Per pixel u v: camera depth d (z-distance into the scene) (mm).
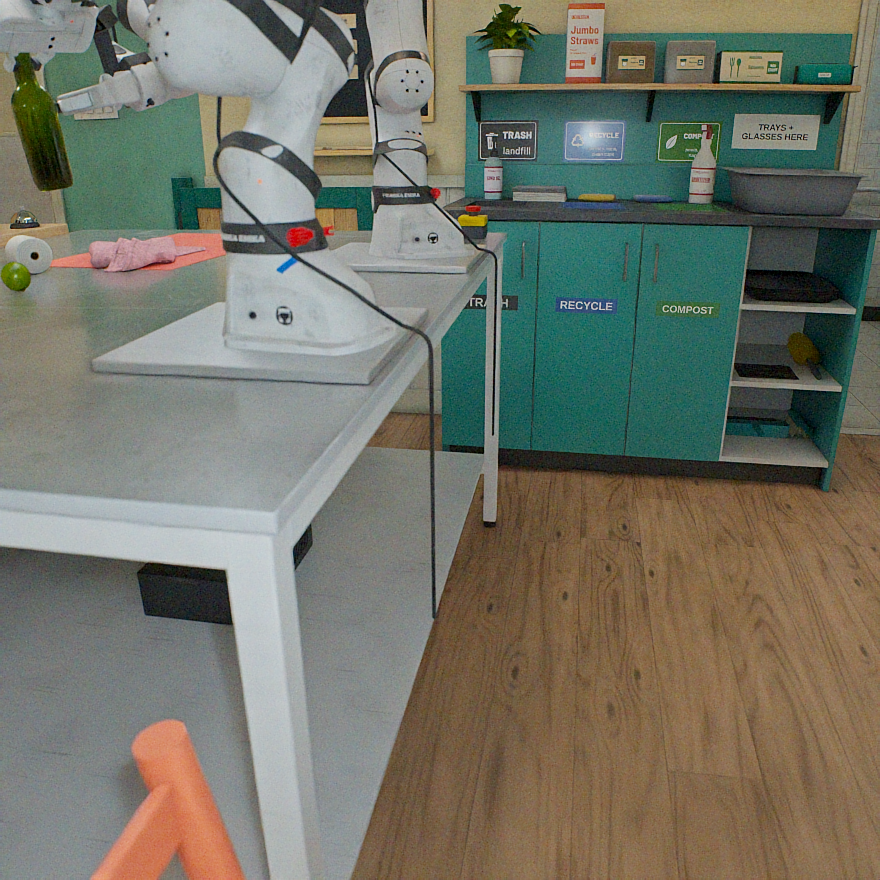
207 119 3059
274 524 535
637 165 2807
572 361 2569
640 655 1780
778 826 1318
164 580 1497
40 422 704
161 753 414
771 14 2579
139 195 3228
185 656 1417
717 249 2356
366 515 1953
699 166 2651
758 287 2558
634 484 2662
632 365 2538
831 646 1797
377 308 909
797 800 1371
